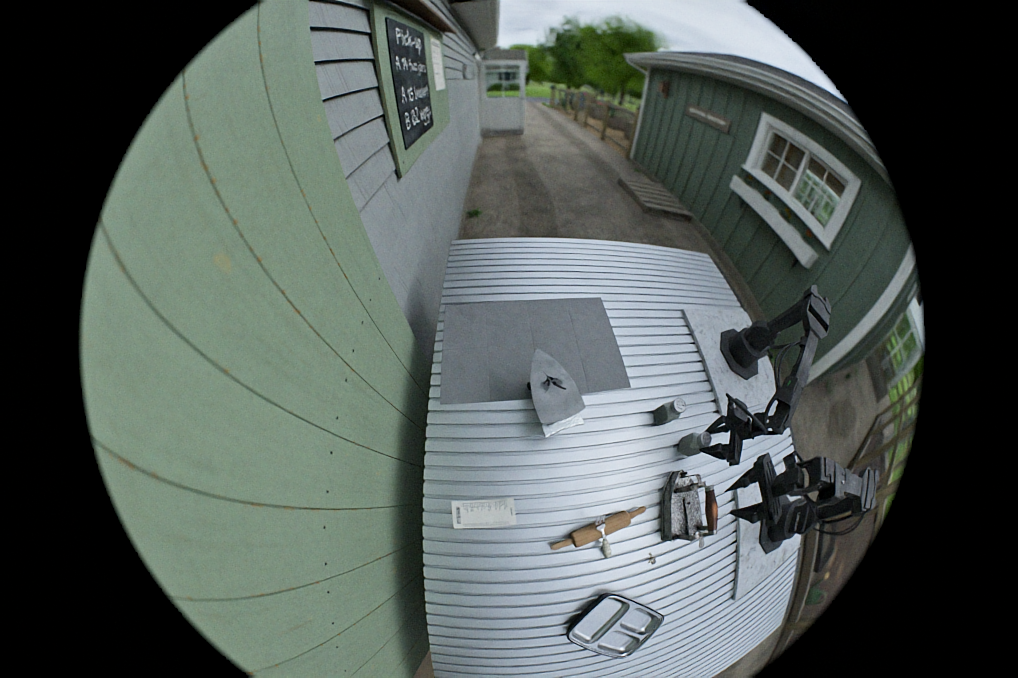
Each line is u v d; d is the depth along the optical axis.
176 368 0.105
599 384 0.666
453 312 0.803
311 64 0.157
